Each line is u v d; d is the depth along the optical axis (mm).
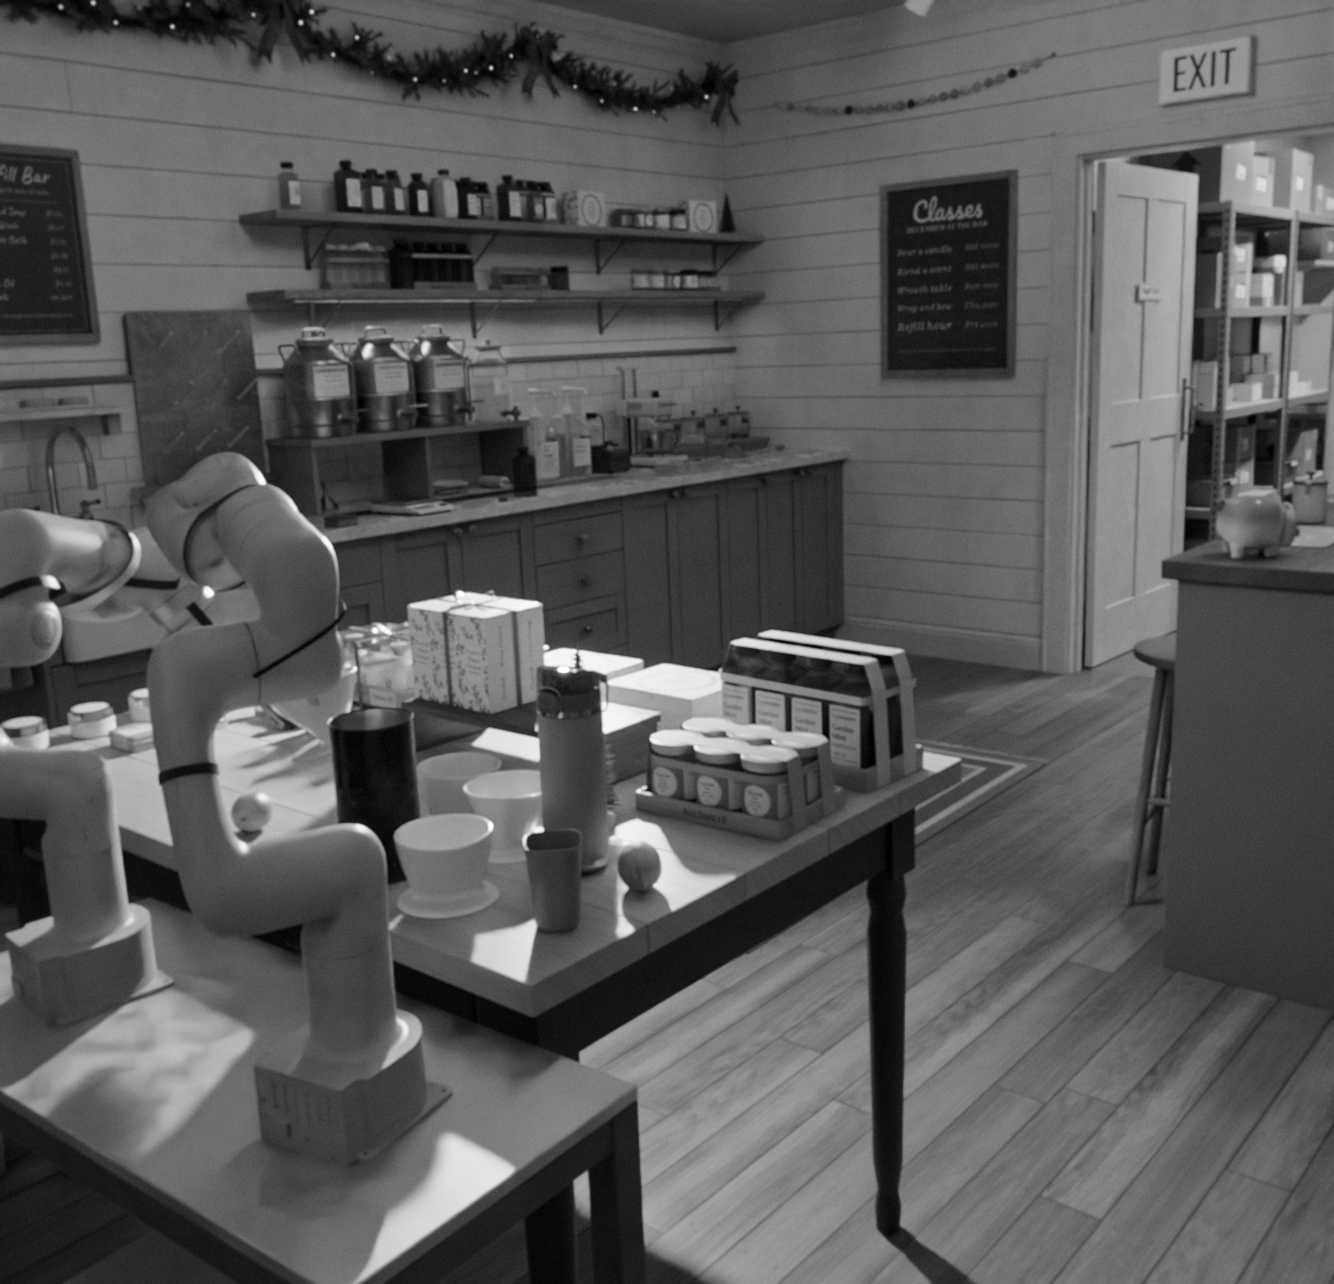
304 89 4529
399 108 4830
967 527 5781
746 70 6079
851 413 6050
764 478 5642
